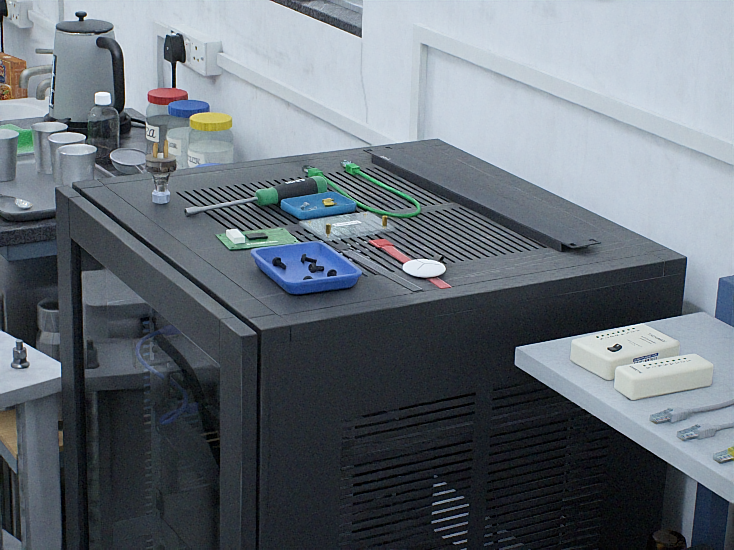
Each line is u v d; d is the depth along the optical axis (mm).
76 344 2340
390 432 1964
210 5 3382
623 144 2271
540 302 2012
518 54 2458
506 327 1998
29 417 2517
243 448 1874
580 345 1888
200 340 1930
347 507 1967
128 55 3811
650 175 2230
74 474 2413
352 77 2907
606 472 2149
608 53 2272
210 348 1908
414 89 2703
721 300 2038
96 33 3484
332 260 2021
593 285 2045
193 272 1998
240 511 1899
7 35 4570
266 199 2232
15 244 2983
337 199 2264
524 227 2161
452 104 2636
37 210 3002
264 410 1872
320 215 2200
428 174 2356
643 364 1837
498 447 2050
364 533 1991
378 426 1952
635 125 2220
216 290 1944
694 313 2063
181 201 2255
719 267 2134
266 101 3218
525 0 2424
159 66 3636
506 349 2009
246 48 3263
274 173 2389
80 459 2399
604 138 2306
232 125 3369
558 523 2136
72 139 3236
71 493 2438
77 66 3498
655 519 2218
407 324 1928
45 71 4026
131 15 3761
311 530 1952
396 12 2747
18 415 2565
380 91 2829
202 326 1919
